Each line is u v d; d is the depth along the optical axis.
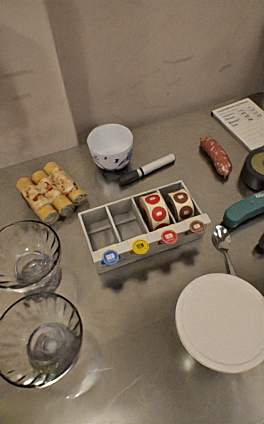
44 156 0.659
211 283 0.402
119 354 0.429
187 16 0.645
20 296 0.484
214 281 0.403
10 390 0.411
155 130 0.689
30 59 0.503
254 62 0.808
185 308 0.385
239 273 0.488
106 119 0.776
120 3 0.578
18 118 0.577
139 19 0.614
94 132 0.609
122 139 0.632
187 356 0.424
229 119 0.688
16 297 0.483
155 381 0.408
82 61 0.638
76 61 0.633
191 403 0.392
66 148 0.675
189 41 0.692
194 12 0.644
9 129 0.588
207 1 0.636
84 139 0.800
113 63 0.666
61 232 0.548
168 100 0.801
